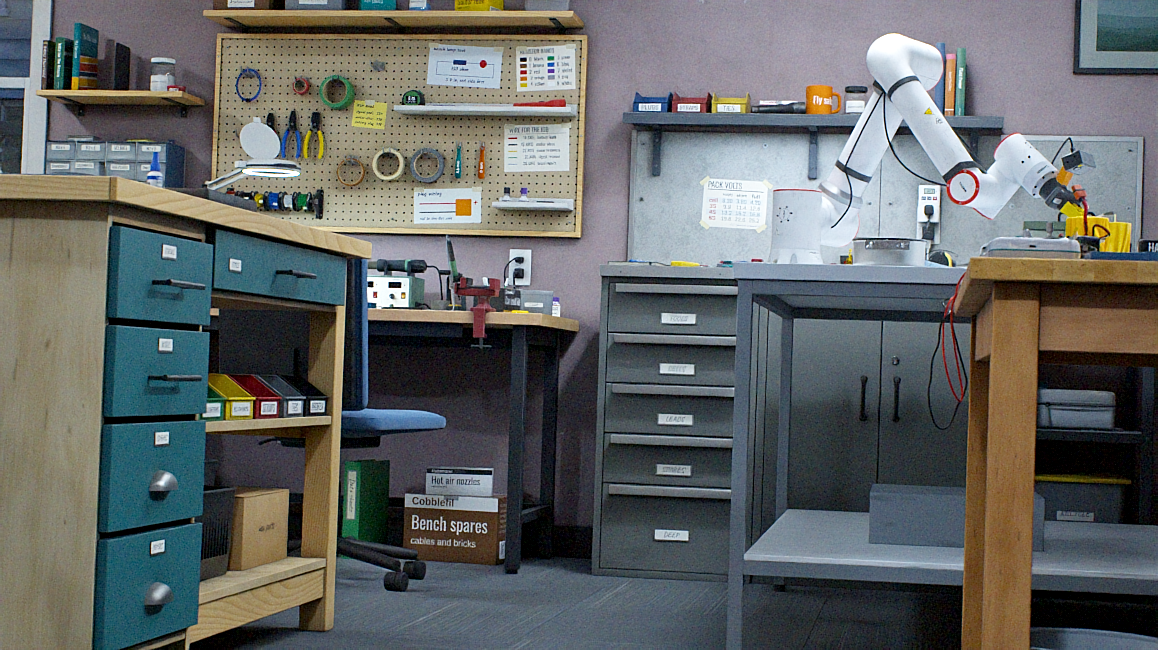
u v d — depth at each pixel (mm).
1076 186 2820
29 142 6488
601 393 5631
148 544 3202
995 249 2591
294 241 3844
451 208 6226
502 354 6208
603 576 5609
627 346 5623
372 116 6280
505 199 6127
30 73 6510
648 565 5593
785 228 4560
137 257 3123
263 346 5009
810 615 4841
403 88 6266
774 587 5369
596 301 6162
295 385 4253
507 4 6241
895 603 5174
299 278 3930
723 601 5081
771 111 5890
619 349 5626
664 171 6129
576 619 4601
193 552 3402
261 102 6346
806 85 6070
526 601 4929
